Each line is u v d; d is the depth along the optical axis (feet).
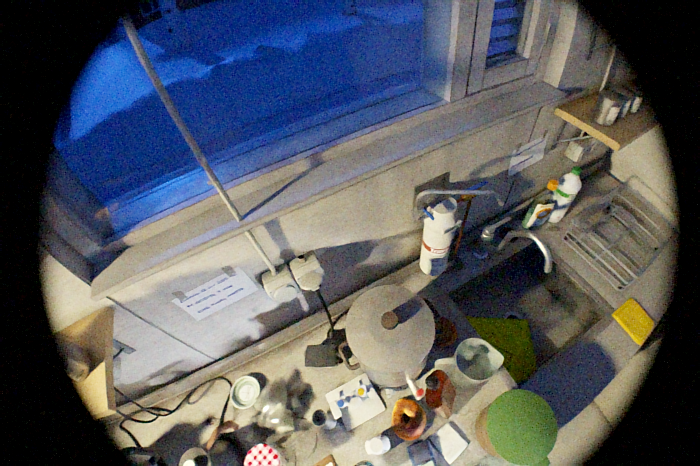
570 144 3.138
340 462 2.262
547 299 3.458
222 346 2.651
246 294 2.229
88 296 1.550
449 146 2.196
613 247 3.134
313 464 2.269
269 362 2.881
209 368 2.700
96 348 1.473
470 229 3.432
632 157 3.637
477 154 2.441
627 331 2.564
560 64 2.172
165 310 1.965
